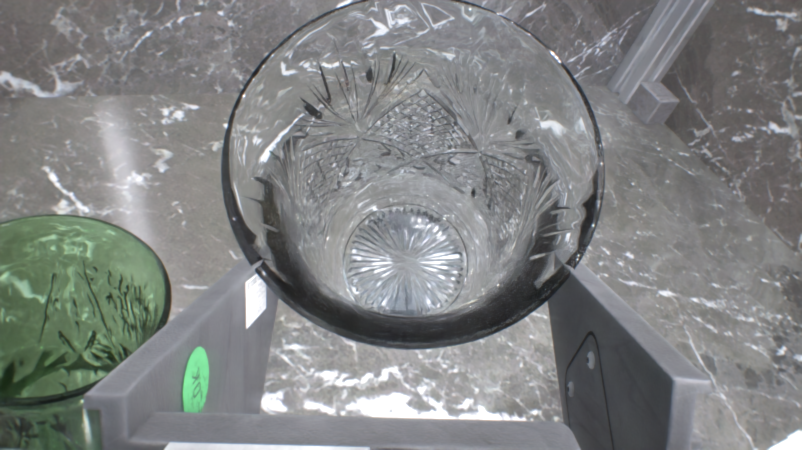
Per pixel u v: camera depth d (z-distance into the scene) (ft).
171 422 0.242
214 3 1.643
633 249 1.933
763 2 2.175
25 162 1.474
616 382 0.313
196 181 1.592
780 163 2.192
